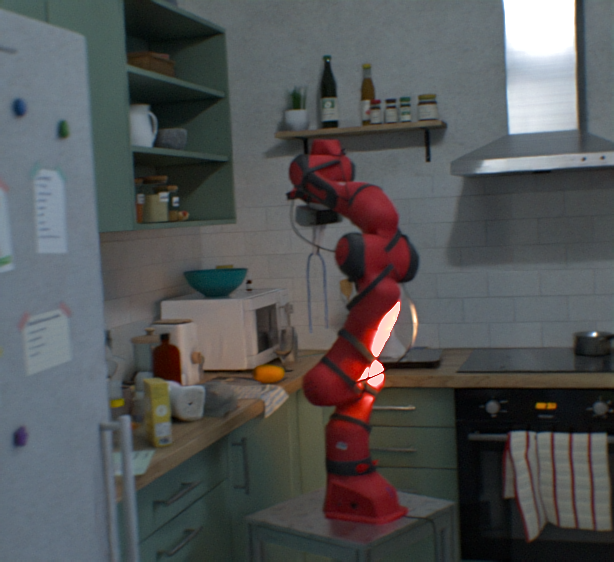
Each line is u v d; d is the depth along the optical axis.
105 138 2.696
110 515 1.954
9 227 1.646
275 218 4.045
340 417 2.468
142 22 3.325
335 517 2.426
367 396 2.474
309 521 2.425
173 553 2.354
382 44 3.861
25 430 1.659
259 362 3.581
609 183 3.649
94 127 2.638
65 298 1.812
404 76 3.847
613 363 3.299
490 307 3.818
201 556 2.625
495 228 3.786
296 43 3.963
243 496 2.942
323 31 3.926
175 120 3.674
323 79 3.834
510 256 3.779
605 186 3.655
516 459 3.123
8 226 1.643
